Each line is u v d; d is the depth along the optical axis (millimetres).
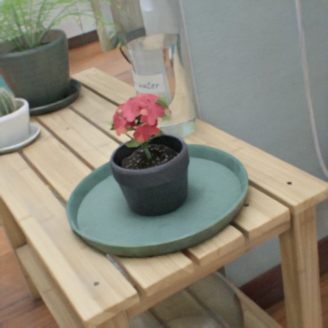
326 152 1011
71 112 942
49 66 923
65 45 946
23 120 836
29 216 662
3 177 768
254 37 834
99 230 600
